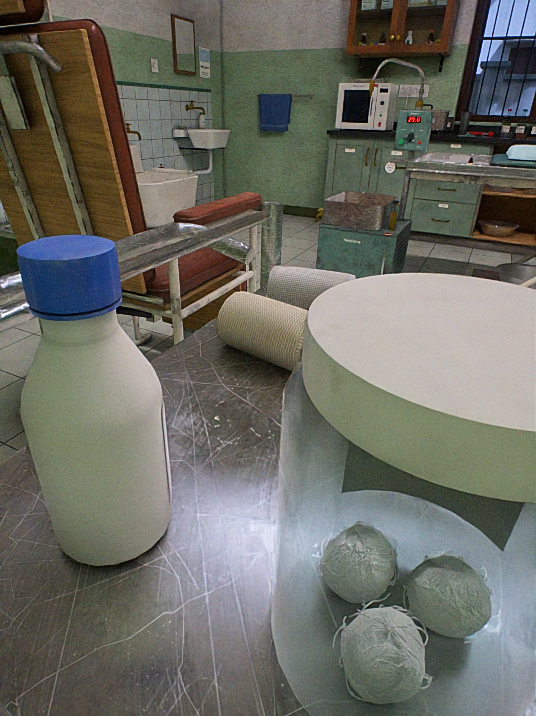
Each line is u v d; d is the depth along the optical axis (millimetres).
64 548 182
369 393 83
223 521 206
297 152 4438
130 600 172
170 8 3603
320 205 4565
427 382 80
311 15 3865
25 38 884
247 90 4396
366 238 2488
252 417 277
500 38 3455
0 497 215
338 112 3776
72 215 1152
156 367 328
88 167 1034
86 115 953
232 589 177
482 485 78
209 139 3935
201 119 4217
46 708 139
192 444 253
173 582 179
